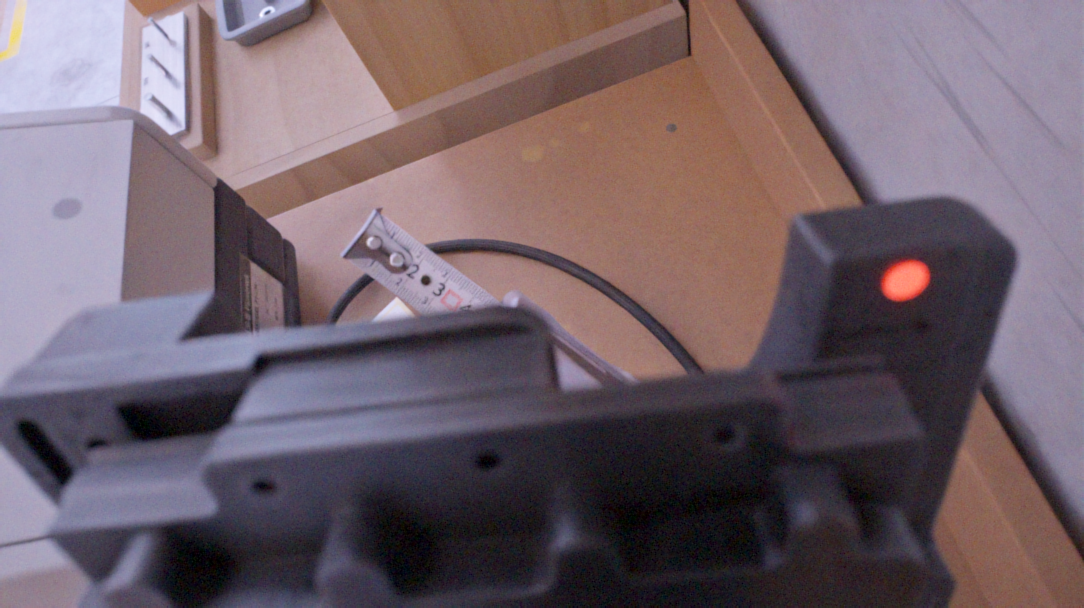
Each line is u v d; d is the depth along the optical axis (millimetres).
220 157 520
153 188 299
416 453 56
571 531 55
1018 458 245
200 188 337
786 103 332
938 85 232
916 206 73
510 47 478
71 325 78
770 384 55
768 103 334
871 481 59
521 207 413
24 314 248
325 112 515
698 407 54
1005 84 199
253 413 62
